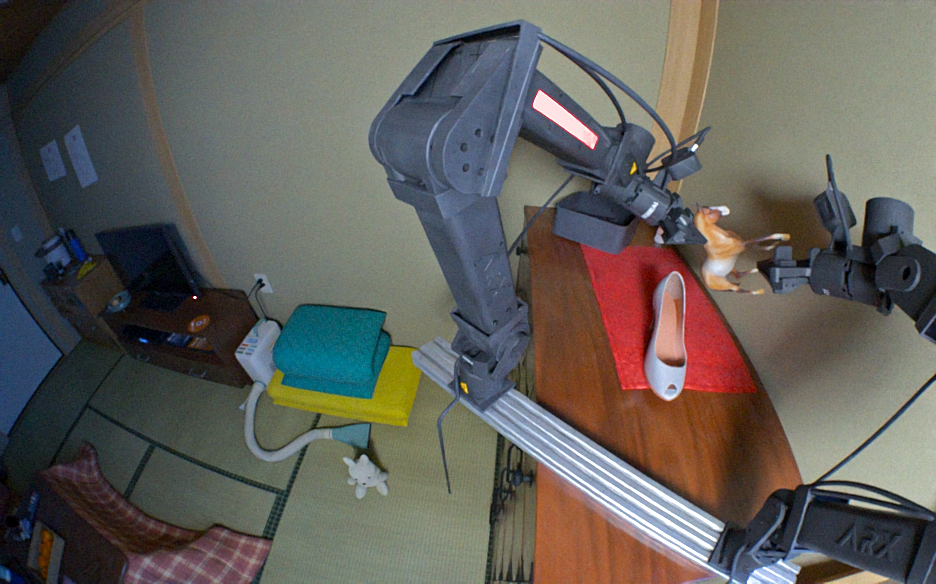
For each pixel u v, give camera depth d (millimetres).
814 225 379
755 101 473
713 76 600
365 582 880
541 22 675
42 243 1127
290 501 1105
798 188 408
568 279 742
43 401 1158
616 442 429
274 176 1077
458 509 1136
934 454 108
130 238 1087
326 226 1220
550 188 1036
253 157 1022
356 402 1357
